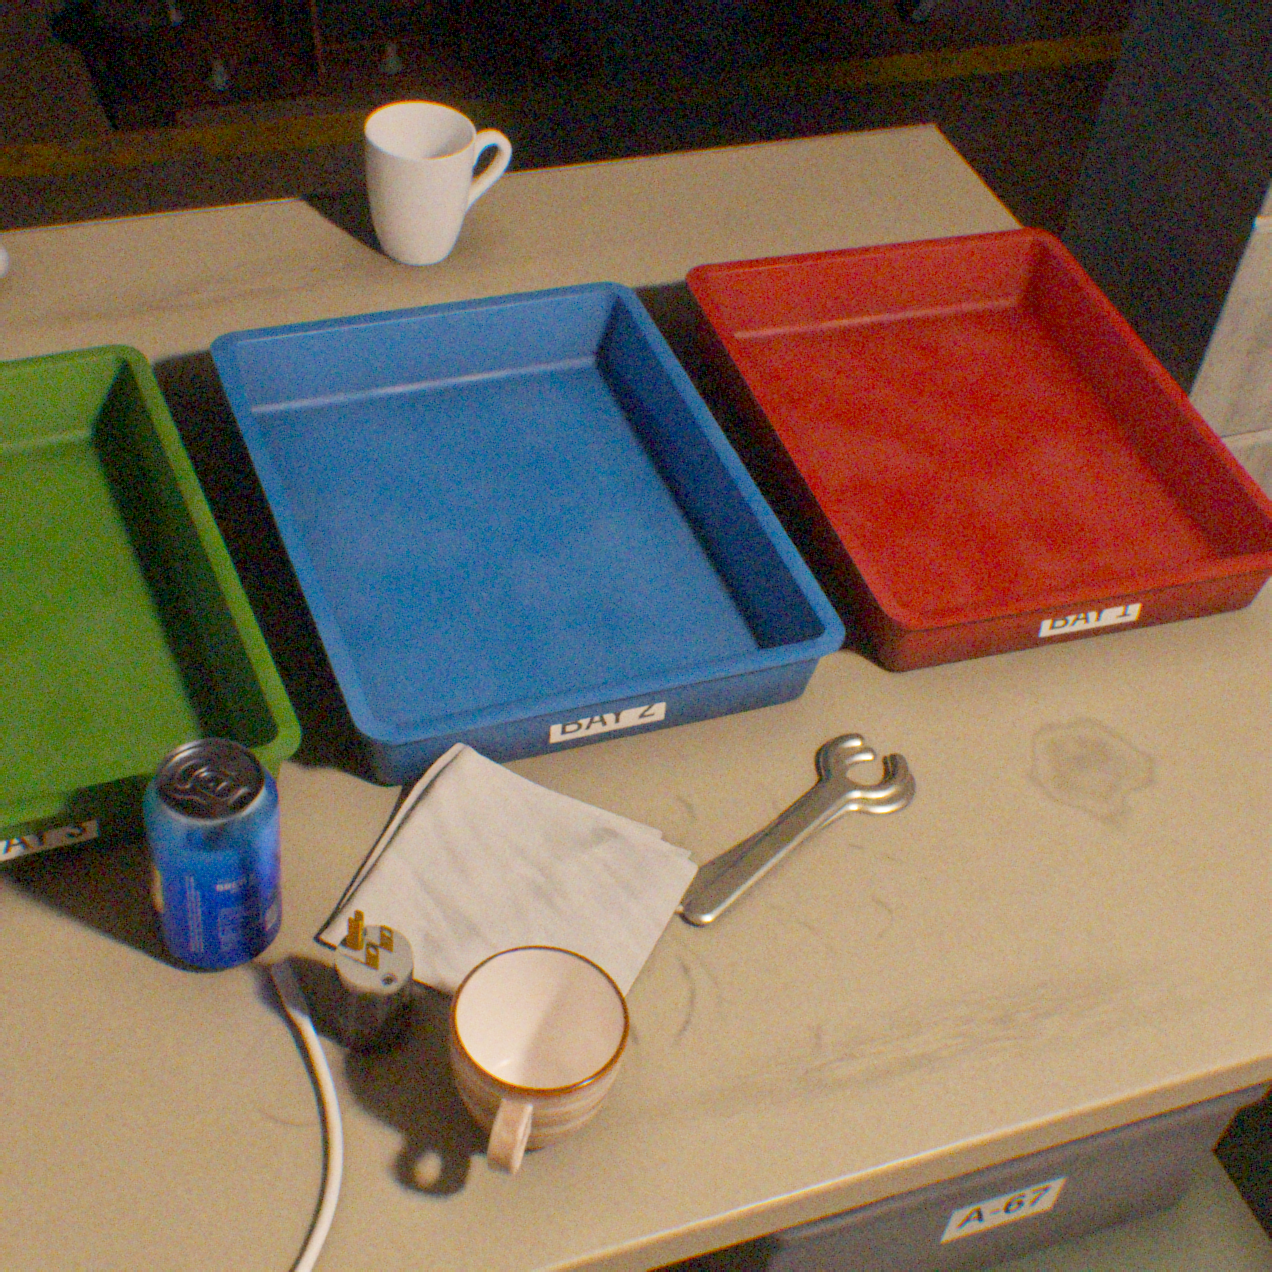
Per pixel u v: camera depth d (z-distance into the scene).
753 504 1.269
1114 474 1.418
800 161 1.672
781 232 1.595
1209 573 1.268
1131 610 1.285
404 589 1.262
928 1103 1.043
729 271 1.445
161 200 3.226
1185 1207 1.561
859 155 1.688
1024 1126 1.041
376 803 1.145
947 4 3.975
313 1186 0.974
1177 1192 1.537
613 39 3.740
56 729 1.153
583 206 1.591
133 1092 0.999
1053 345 1.514
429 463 1.349
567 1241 0.968
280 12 3.497
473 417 1.388
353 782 1.154
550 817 1.145
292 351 1.348
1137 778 1.221
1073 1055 1.074
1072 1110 1.050
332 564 1.271
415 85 3.546
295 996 1.038
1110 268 1.543
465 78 3.573
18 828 1.055
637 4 3.843
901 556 1.334
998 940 1.123
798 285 1.473
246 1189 0.969
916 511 1.367
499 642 1.239
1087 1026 1.088
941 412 1.447
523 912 1.096
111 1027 1.024
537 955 0.993
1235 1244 1.543
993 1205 1.419
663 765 1.188
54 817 1.059
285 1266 0.944
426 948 1.071
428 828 1.124
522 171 1.616
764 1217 1.000
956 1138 1.031
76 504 1.285
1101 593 1.244
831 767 1.190
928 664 1.260
